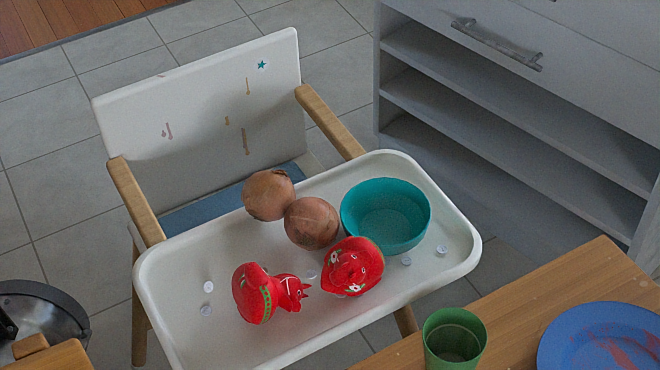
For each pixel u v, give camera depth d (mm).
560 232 1867
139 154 1245
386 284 1031
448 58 1836
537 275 1045
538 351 947
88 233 2091
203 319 1004
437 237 1080
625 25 1332
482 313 1008
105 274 1999
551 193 1748
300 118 1376
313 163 1432
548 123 1679
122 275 1995
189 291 1034
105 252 2046
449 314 917
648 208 1563
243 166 1384
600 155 1611
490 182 1981
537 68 1474
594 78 1445
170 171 1303
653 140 1426
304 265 1056
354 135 2306
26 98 2468
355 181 1155
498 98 1737
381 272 994
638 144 1628
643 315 976
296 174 1385
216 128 1292
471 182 1983
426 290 1013
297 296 989
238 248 1079
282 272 1050
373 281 995
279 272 1050
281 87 1305
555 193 1742
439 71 1806
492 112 1924
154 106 1197
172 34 2663
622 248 1829
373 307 993
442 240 1076
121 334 1878
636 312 979
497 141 1857
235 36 2644
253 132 1341
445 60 1831
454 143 2078
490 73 1795
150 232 1117
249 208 1062
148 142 1238
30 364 813
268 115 1332
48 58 2599
